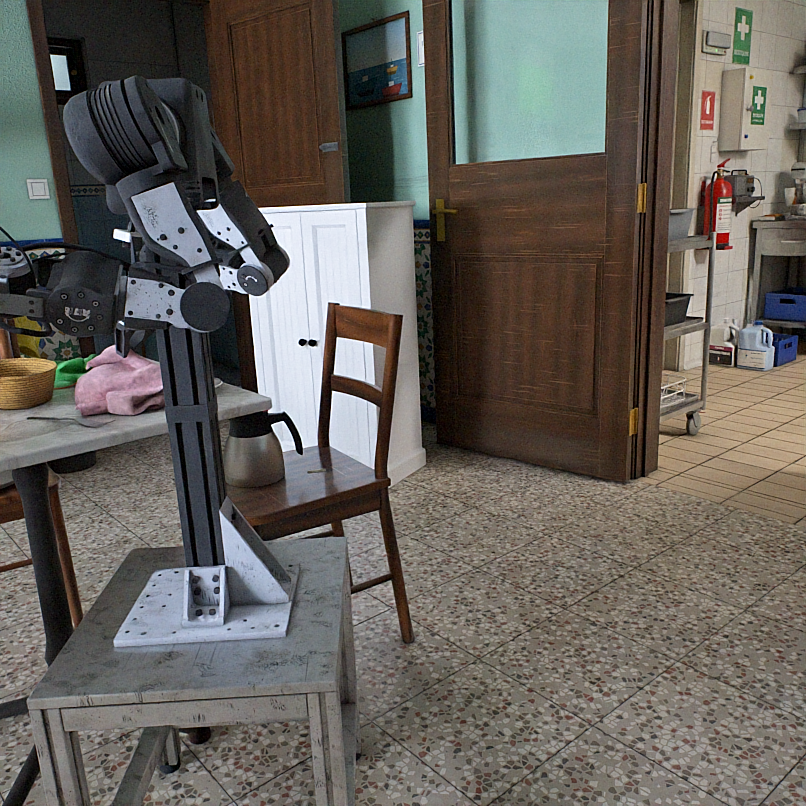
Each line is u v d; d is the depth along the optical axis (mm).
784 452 3127
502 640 1895
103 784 1478
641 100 2519
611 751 1502
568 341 2884
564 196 2754
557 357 2930
